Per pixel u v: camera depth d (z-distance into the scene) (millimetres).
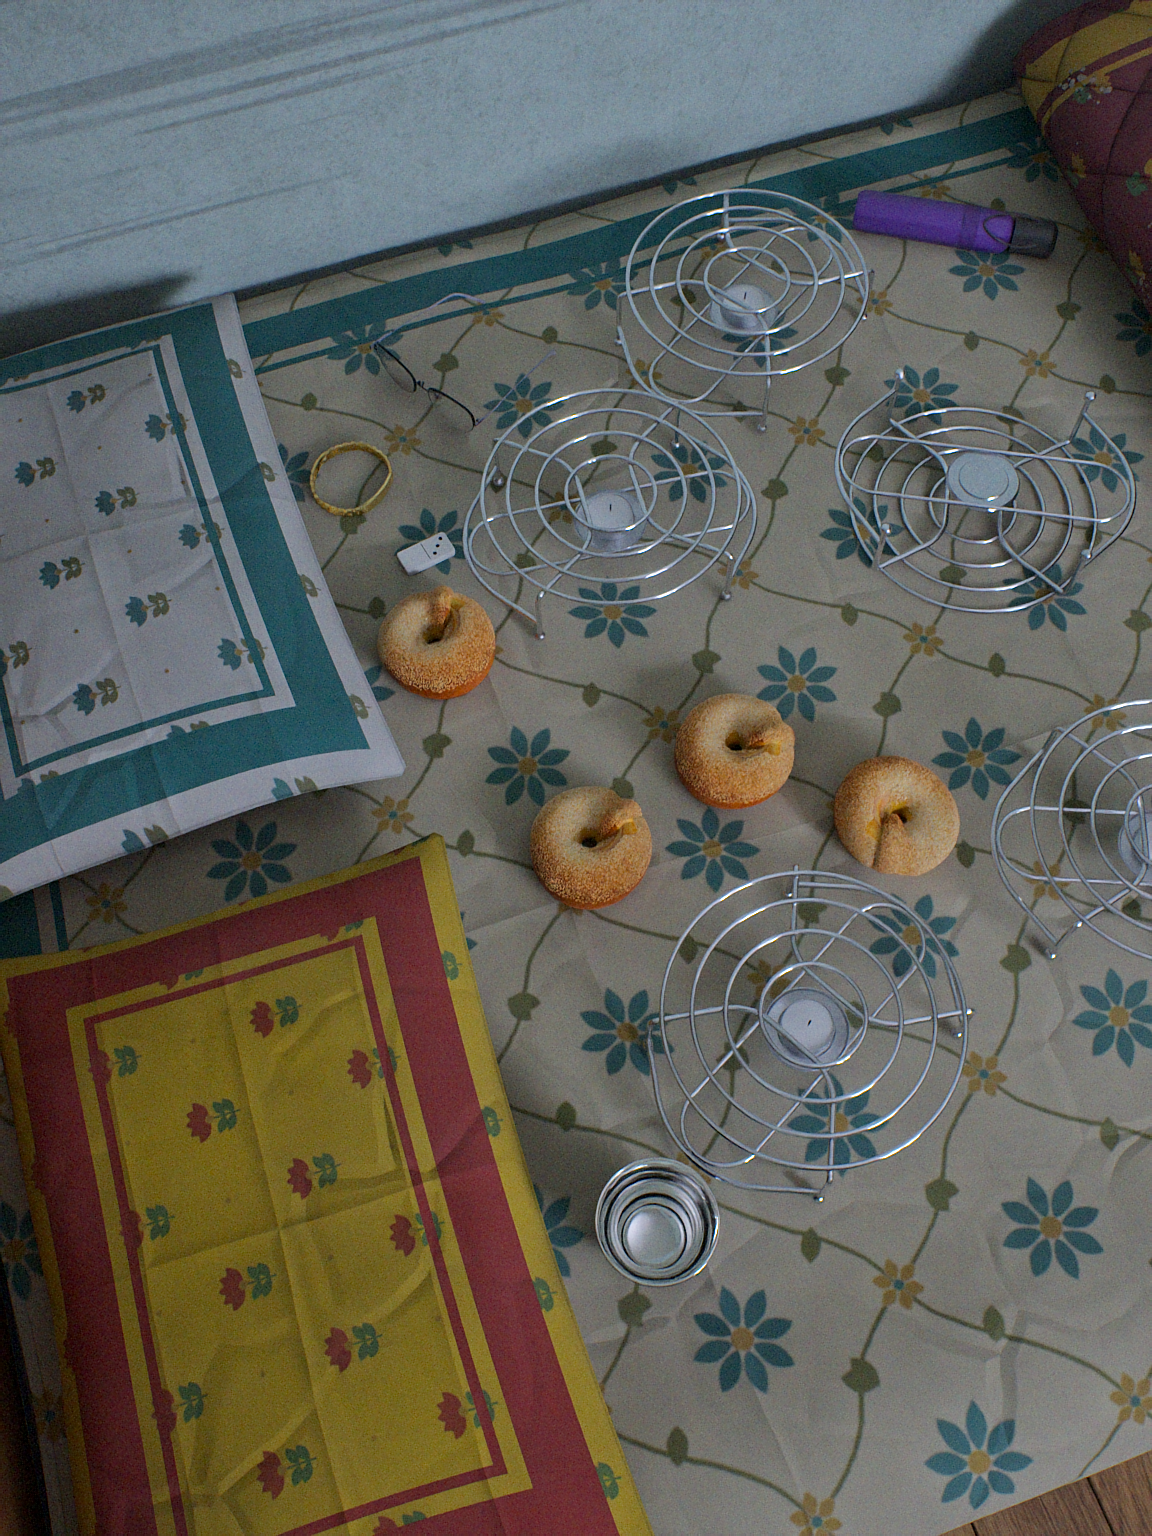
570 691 1299
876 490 1381
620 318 1422
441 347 1459
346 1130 1043
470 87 1392
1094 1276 1083
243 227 1441
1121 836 1206
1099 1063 1160
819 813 1249
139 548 1239
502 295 1486
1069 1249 1095
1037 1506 1481
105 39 1228
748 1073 1085
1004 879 1193
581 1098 1151
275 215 1442
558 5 1348
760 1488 1026
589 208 1534
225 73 1292
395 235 1515
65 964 1132
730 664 1309
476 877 1227
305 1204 1025
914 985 1187
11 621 1214
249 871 1231
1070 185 1483
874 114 1599
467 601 1289
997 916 1210
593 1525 963
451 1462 958
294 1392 965
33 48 1214
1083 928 1206
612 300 1483
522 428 1418
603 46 1404
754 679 1303
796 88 1530
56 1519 1031
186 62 1271
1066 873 1226
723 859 1233
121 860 1236
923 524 1370
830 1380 1053
